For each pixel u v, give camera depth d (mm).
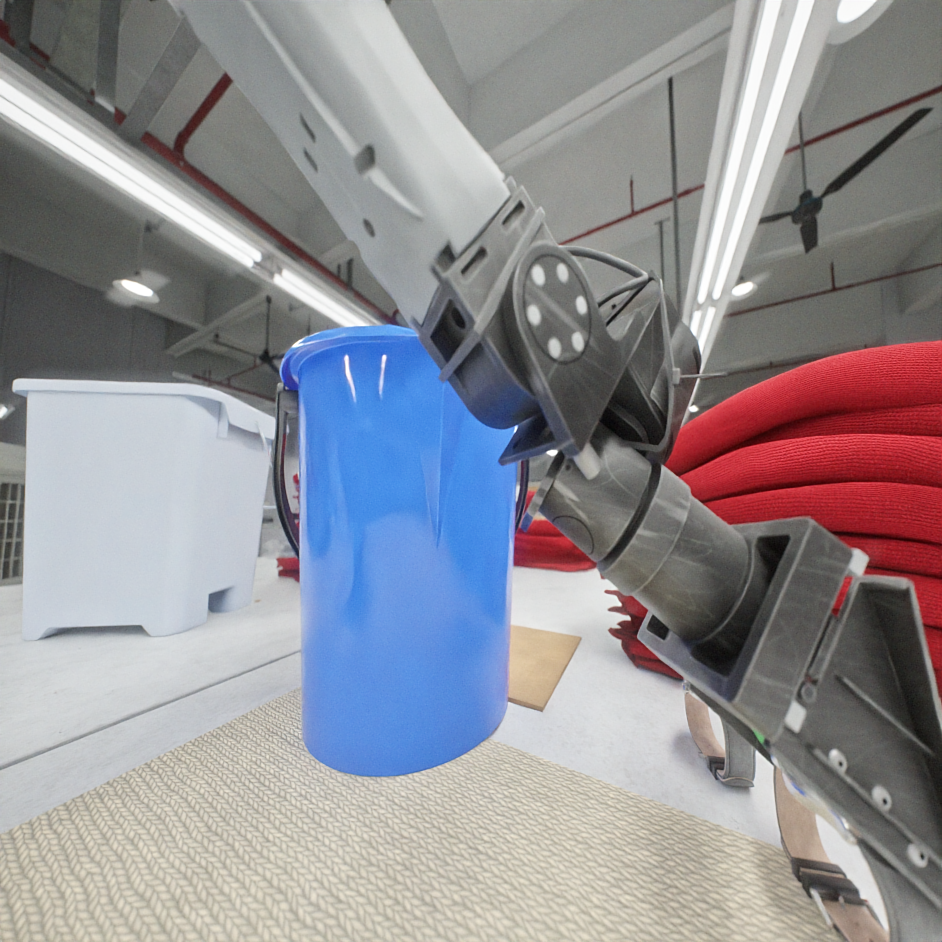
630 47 2717
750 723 124
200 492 565
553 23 3085
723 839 192
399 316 7026
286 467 14236
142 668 417
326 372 255
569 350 135
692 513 159
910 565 247
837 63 3362
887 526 248
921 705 124
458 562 258
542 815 207
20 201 4608
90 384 527
